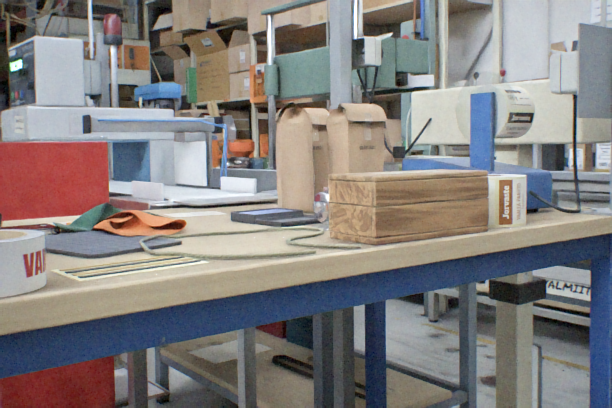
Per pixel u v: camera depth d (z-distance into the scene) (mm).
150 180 2186
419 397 2096
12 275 617
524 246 1050
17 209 1519
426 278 955
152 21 8185
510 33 4201
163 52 6944
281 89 2342
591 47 1192
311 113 1493
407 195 918
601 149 3007
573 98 1298
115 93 2148
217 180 2169
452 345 3371
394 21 4754
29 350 636
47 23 6387
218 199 1528
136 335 699
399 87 2083
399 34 4946
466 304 2180
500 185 1055
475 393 2211
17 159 1515
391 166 1992
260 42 5570
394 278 918
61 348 654
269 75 2320
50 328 647
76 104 2037
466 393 2191
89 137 2064
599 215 1215
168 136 2220
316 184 1499
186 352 2578
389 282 912
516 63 4176
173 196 1596
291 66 2290
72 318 636
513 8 4176
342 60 1720
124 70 6472
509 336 1578
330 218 965
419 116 1726
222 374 2326
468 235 978
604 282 1251
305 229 1054
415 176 925
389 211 900
